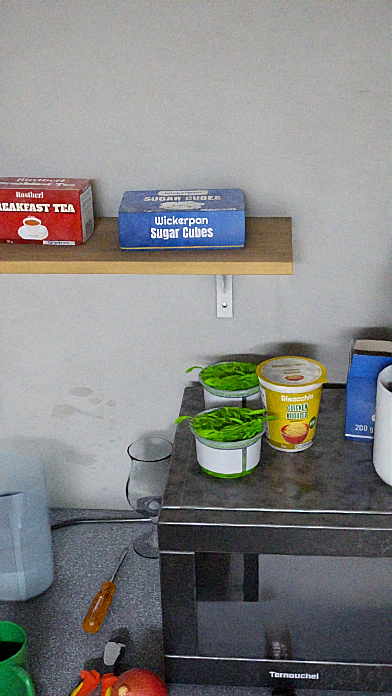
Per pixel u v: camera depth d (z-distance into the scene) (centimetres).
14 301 148.7
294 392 121.7
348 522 112.1
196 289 145.2
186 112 134.2
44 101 135.3
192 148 136.3
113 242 130.4
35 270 124.6
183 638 120.3
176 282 145.0
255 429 120.9
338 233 139.6
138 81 133.0
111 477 160.7
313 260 141.6
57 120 136.3
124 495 162.0
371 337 146.0
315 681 121.3
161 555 115.3
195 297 145.8
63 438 158.3
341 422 133.7
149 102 134.1
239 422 120.6
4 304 149.1
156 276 144.9
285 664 120.6
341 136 133.7
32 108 135.9
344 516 113.3
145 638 133.7
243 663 121.1
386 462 116.0
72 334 150.2
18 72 134.0
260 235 131.4
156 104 134.1
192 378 151.6
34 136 137.6
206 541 113.8
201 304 146.2
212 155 136.4
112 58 132.0
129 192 133.6
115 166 138.4
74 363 152.3
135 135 136.2
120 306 147.5
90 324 149.2
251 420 119.0
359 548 112.3
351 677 120.5
